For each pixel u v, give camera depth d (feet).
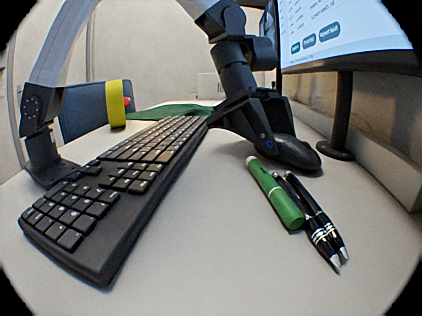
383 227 0.359
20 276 0.193
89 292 0.249
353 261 0.295
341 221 0.434
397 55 0.221
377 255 0.280
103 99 1.767
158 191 0.547
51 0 2.104
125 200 0.481
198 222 0.487
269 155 0.810
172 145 0.862
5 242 0.258
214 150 0.987
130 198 0.492
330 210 0.489
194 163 0.840
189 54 4.917
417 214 0.335
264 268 0.338
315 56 0.786
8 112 2.233
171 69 5.171
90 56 5.034
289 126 0.894
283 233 0.430
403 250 0.244
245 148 1.011
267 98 0.827
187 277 0.325
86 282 0.270
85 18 0.560
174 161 0.726
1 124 2.054
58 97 0.709
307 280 0.288
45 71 0.529
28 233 0.303
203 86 3.562
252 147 1.026
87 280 0.276
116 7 4.268
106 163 0.716
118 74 5.381
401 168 0.443
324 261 0.323
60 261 0.299
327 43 0.621
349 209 0.477
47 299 0.185
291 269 0.324
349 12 0.363
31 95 0.531
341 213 0.467
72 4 0.445
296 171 0.747
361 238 0.353
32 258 0.267
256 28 4.311
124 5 4.240
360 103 0.923
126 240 0.361
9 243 0.266
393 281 0.183
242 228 0.461
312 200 0.489
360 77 0.865
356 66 0.458
